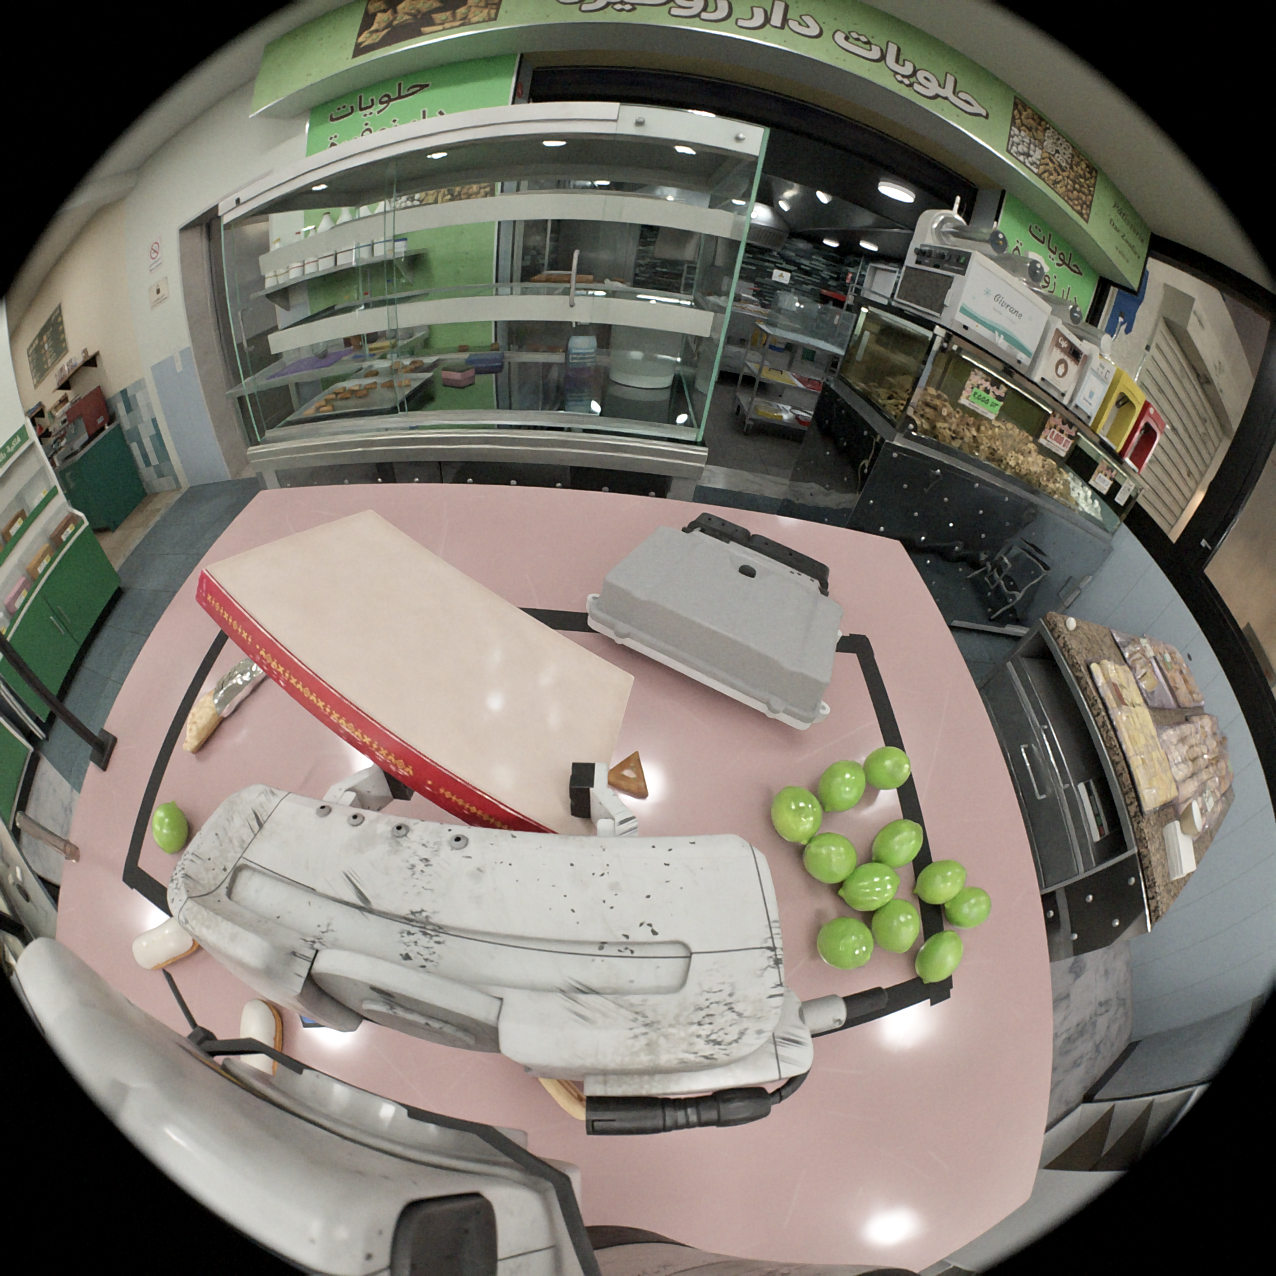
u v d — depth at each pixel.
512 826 0.148
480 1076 0.209
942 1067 0.210
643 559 0.497
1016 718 0.917
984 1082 0.178
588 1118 0.052
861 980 0.295
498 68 0.590
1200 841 0.351
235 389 1.252
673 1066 0.062
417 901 0.093
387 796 0.154
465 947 0.085
